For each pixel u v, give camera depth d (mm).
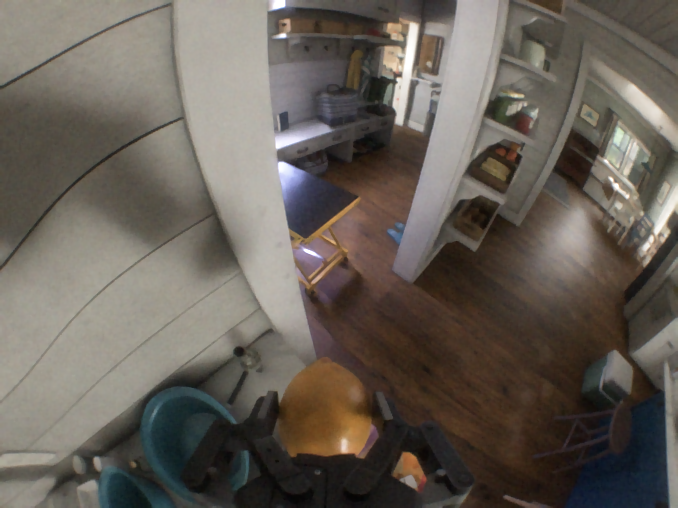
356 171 2768
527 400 1076
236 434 97
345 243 1951
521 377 1199
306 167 2449
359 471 72
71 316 120
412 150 3360
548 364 1235
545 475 610
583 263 1987
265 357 454
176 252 233
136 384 242
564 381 1111
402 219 2210
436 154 1036
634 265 2062
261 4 125
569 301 1621
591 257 2076
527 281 1776
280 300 437
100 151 109
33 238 58
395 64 4508
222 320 361
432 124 3646
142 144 144
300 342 643
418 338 1422
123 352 208
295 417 132
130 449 209
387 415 126
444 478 69
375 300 1604
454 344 1393
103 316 168
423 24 2693
